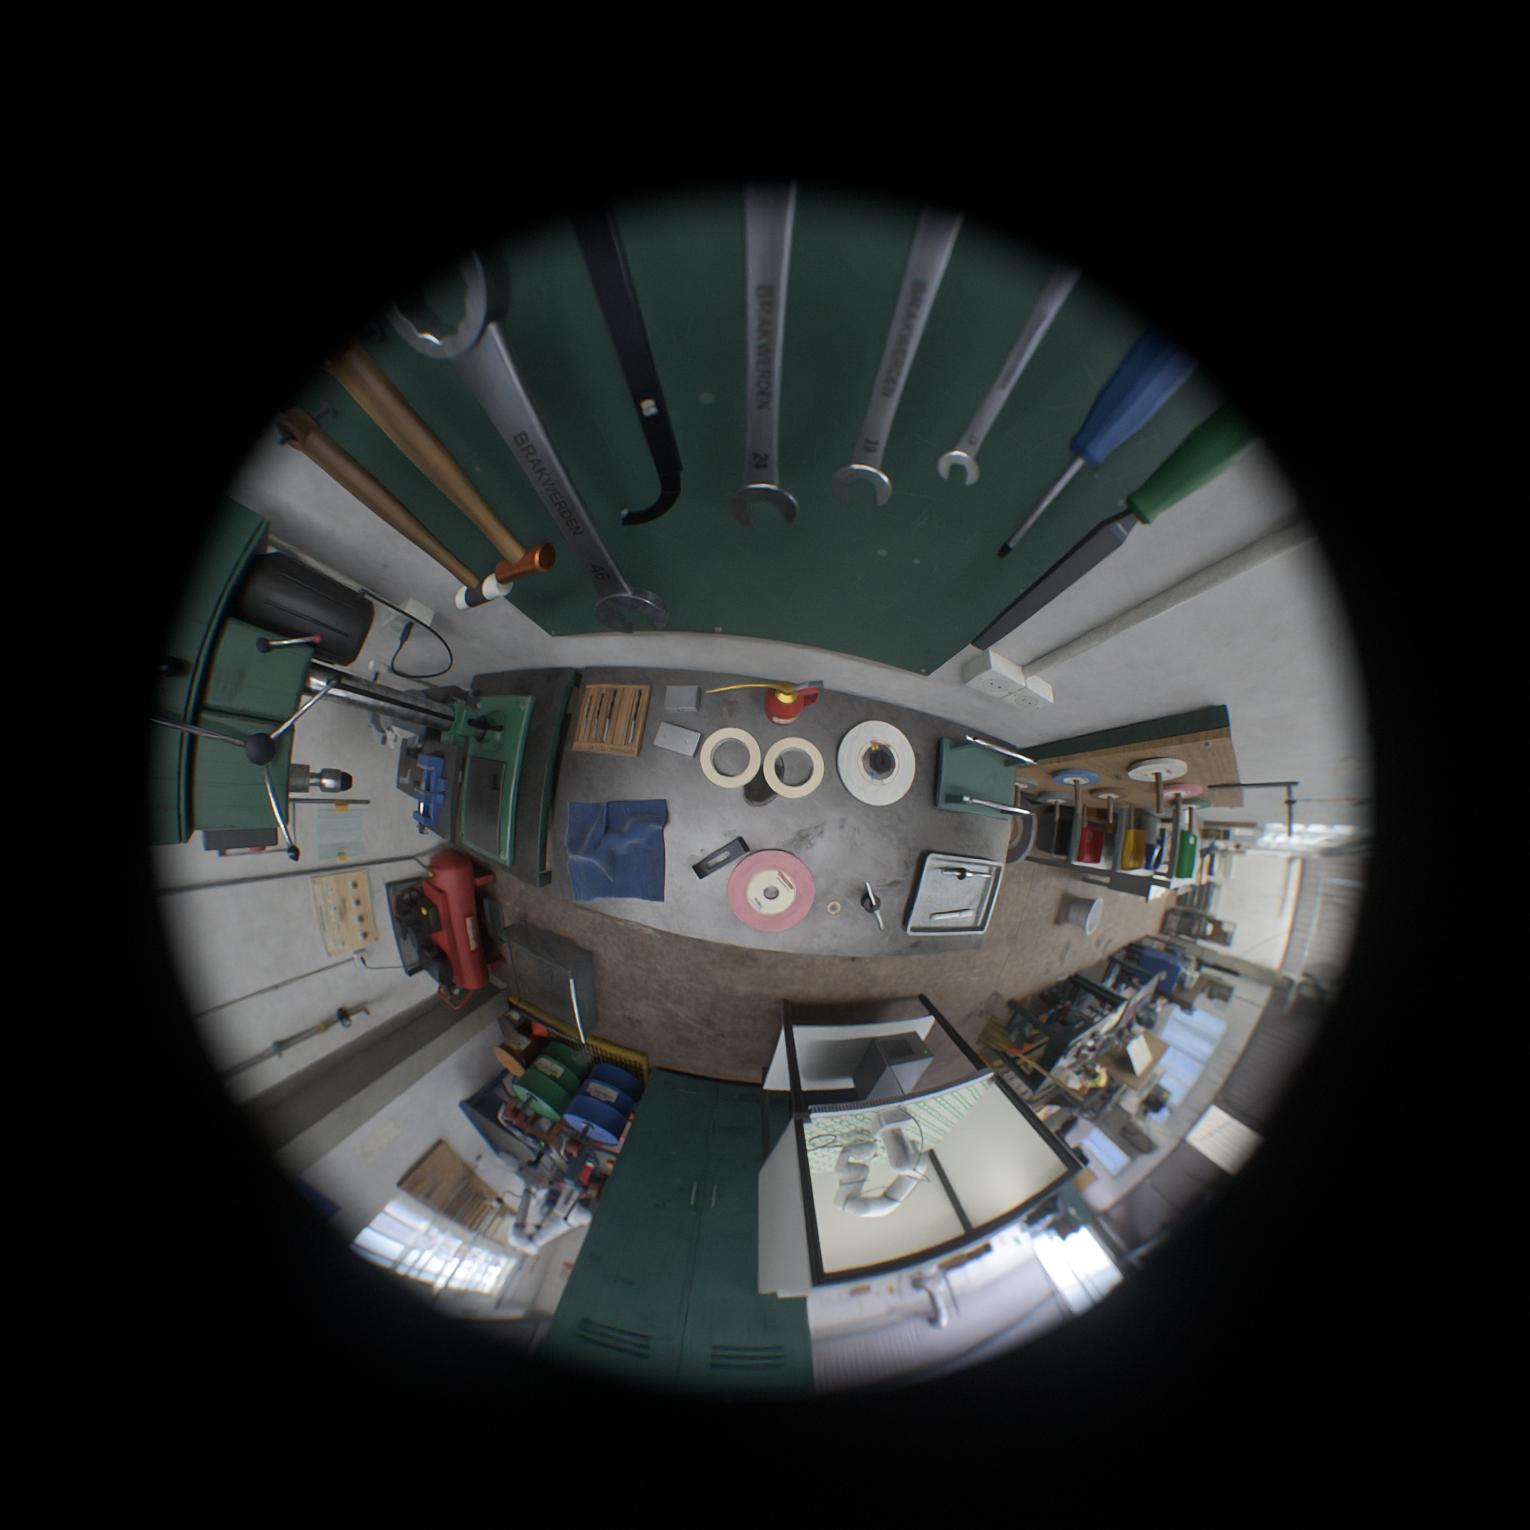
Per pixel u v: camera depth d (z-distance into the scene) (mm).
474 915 1194
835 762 676
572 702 1111
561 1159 530
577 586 320
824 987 1438
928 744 678
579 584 316
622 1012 1424
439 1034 567
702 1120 961
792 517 166
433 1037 543
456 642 434
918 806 673
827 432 96
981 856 669
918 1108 555
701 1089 1325
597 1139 711
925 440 77
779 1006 1433
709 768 650
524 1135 510
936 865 664
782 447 118
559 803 670
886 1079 925
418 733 529
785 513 163
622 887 650
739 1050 1419
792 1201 231
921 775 675
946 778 645
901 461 105
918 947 661
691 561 288
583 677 682
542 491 104
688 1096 1157
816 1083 1186
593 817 665
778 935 662
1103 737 356
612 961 1438
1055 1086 584
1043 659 279
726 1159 672
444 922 927
